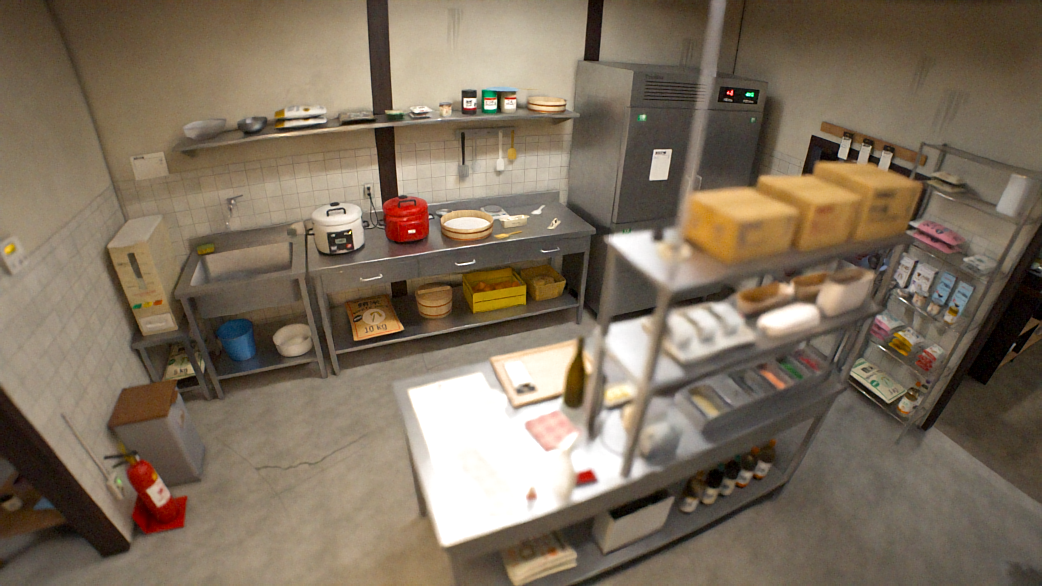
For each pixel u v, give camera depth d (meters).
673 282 1.122
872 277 1.612
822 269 3.428
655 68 3.062
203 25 2.234
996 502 2.266
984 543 2.050
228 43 2.340
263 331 3.170
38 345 1.556
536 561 1.772
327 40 2.566
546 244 3.230
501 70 3.088
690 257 1.246
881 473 2.497
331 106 2.772
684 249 1.244
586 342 2.126
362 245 2.944
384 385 3.048
